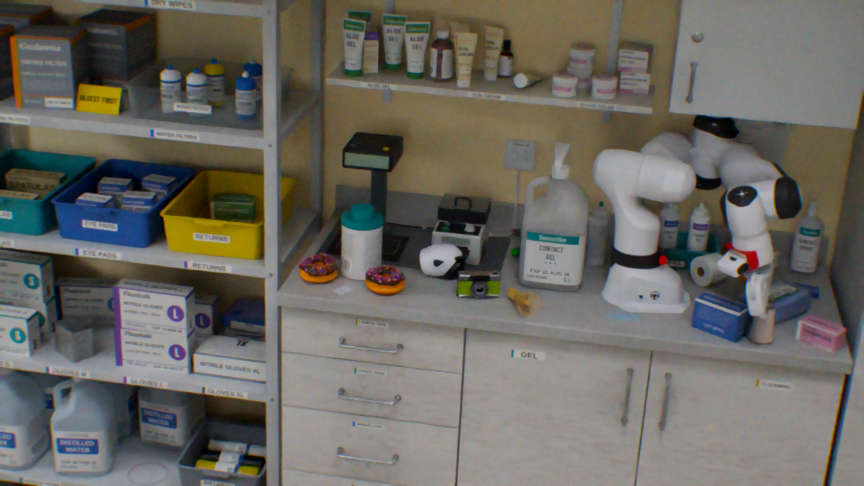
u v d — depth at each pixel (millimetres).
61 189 3481
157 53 3629
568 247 3171
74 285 3726
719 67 3095
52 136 3793
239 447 3784
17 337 3541
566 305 3156
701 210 3368
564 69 3433
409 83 3304
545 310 3124
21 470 3718
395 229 3551
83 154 3797
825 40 3025
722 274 3276
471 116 3532
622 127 3466
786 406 3043
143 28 3482
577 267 3195
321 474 3366
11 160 3721
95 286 3726
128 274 3930
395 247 3428
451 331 3129
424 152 3598
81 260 3941
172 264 3331
